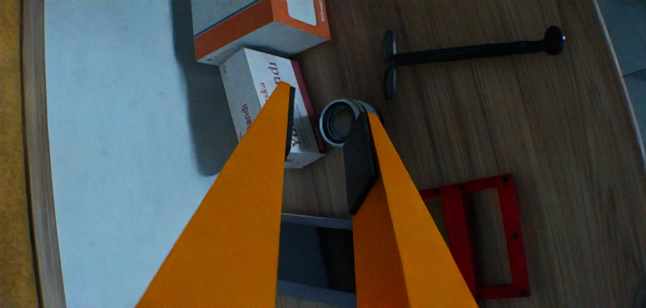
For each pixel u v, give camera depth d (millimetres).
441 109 443
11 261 359
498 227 406
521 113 396
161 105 530
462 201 406
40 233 376
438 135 444
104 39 492
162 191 502
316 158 525
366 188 121
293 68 542
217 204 86
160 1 566
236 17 488
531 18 390
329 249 495
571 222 367
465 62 428
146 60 529
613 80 348
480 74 419
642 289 329
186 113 555
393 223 102
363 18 499
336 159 516
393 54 454
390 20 478
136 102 505
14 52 403
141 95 512
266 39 496
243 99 485
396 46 474
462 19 430
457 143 432
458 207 406
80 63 464
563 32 373
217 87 604
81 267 413
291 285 517
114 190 459
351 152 140
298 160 511
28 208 380
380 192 114
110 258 437
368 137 133
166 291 66
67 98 444
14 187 376
